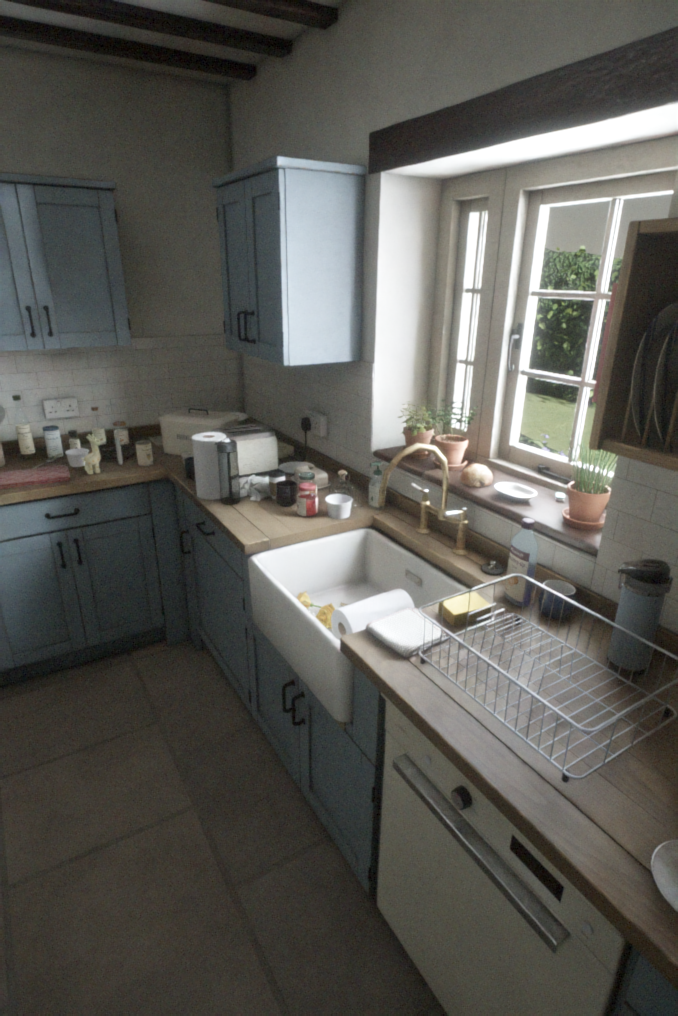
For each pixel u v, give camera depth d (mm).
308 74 2134
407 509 2086
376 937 1625
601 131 1324
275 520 2022
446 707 1154
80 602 2568
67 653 2691
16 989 1499
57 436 2657
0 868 1803
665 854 847
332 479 2432
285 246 1898
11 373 2644
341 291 2054
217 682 2631
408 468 2064
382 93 1809
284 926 1649
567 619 1456
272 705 2044
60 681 2629
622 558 1383
